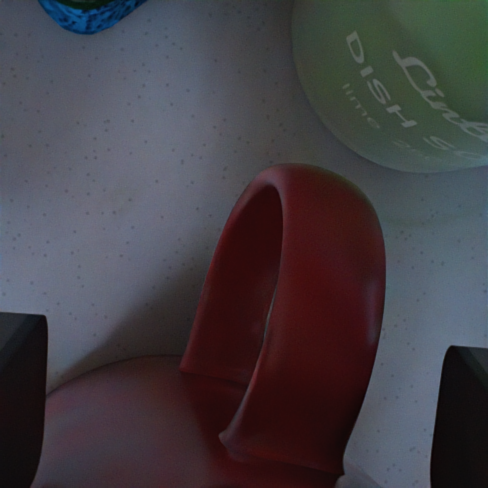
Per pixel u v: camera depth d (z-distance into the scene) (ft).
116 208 0.609
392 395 0.649
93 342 0.609
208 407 0.437
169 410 0.430
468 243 0.656
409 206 0.647
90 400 0.499
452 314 0.656
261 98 0.625
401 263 0.648
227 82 0.621
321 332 0.351
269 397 0.351
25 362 0.340
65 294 0.605
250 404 0.357
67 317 0.606
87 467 0.364
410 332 0.650
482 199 0.657
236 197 0.624
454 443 0.360
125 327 0.613
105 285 0.610
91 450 0.389
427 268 0.651
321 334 0.351
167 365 0.564
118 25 0.606
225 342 0.554
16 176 0.597
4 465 0.321
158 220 0.615
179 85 0.615
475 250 0.657
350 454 0.645
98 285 0.609
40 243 0.601
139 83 0.610
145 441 0.378
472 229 0.657
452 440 0.363
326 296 0.355
